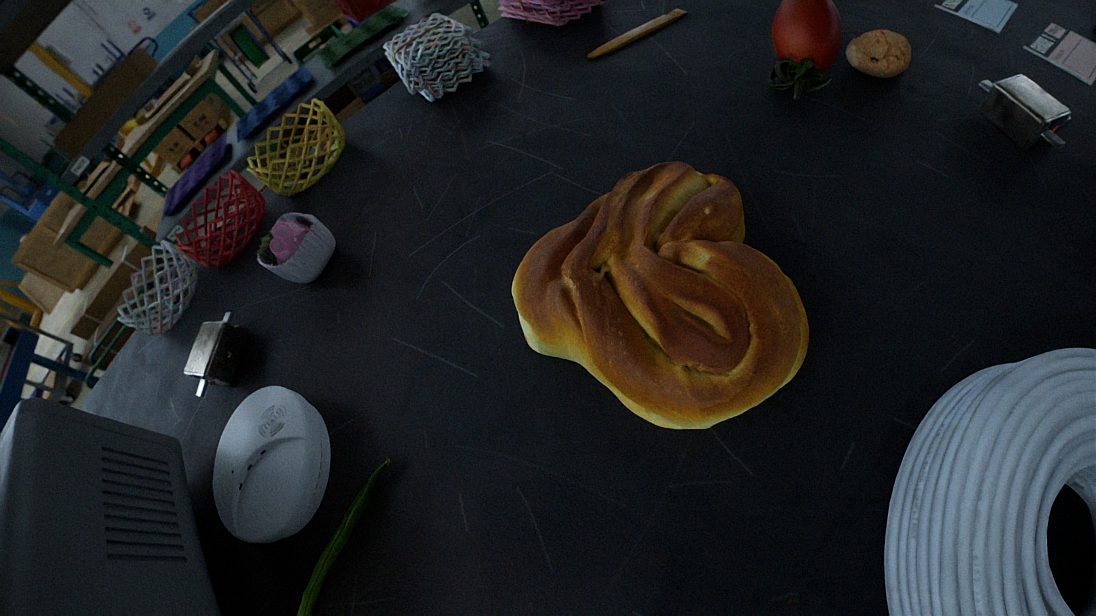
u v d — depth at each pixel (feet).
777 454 0.567
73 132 2.544
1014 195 0.600
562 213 0.869
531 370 0.733
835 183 0.729
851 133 0.771
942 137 0.704
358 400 0.807
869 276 0.635
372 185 1.123
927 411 0.519
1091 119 0.598
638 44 1.102
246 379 0.941
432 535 0.650
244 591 0.685
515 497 0.645
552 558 0.589
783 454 0.565
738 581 0.507
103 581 0.424
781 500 0.538
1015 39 0.770
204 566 0.644
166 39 16.771
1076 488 0.356
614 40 1.122
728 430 0.603
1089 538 0.346
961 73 0.766
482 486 0.666
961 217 0.621
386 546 0.660
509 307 0.802
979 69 0.756
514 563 0.599
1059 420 0.307
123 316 1.067
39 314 11.729
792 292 0.537
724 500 0.562
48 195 12.466
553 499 0.629
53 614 0.319
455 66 1.182
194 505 0.821
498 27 1.402
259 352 0.967
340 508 0.714
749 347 0.505
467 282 0.857
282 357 0.930
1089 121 0.598
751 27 1.026
